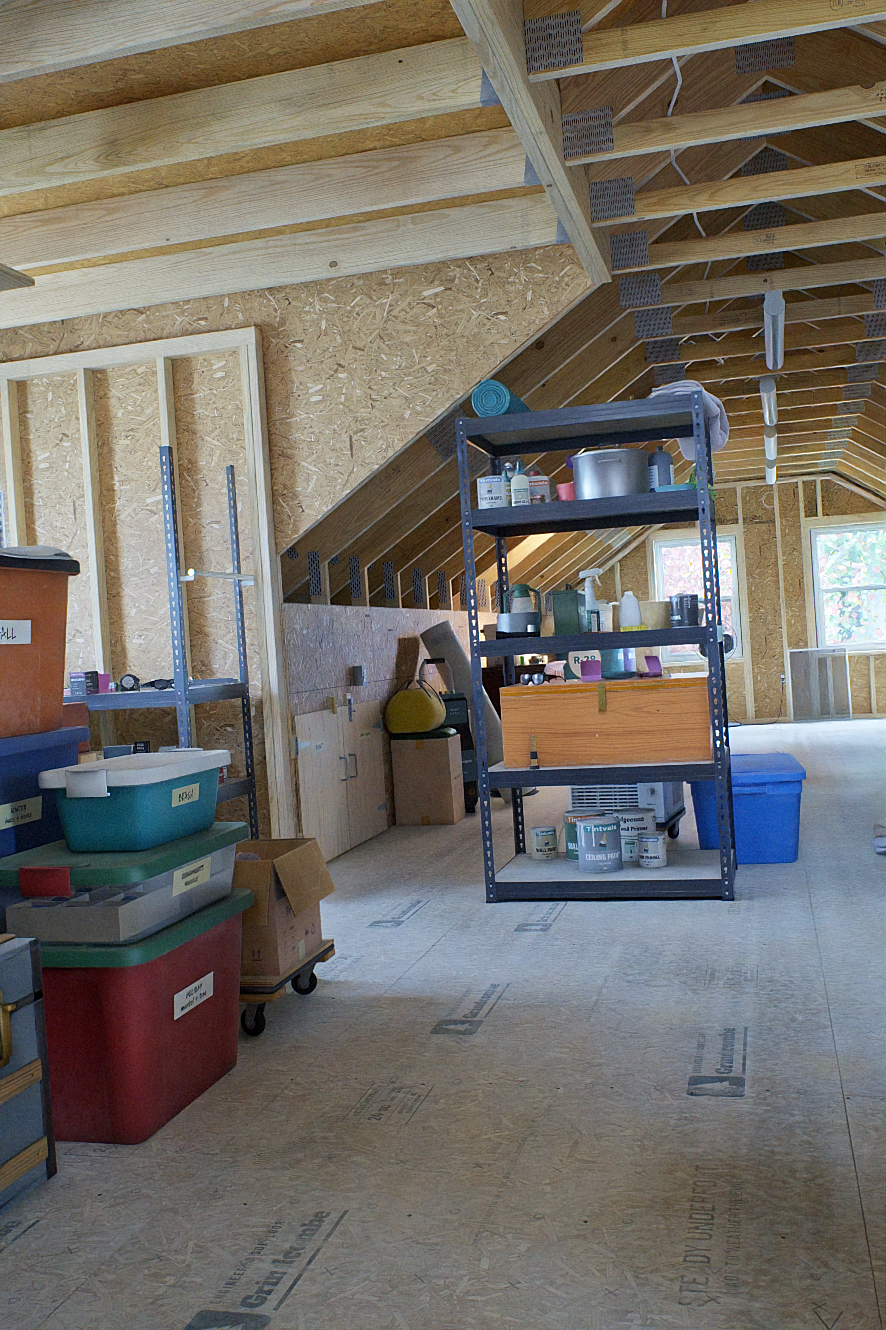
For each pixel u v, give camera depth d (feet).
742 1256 6.111
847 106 11.622
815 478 39.162
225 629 17.767
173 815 8.847
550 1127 7.917
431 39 10.582
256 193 13.219
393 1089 8.792
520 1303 5.813
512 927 13.573
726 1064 8.849
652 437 16.199
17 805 9.075
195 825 9.195
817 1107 7.942
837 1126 7.618
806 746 31.321
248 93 11.078
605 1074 8.814
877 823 18.808
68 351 18.308
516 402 15.250
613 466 14.535
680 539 40.612
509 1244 6.399
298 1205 7.017
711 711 14.156
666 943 12.426
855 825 18.787
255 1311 5.891
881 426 30.413
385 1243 6.497
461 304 16.717
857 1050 8.948
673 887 14.339
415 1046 9.717
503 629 15.424
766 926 12.848
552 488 26.567
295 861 10.669
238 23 8.963
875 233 15.336
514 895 14.836
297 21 10.127
